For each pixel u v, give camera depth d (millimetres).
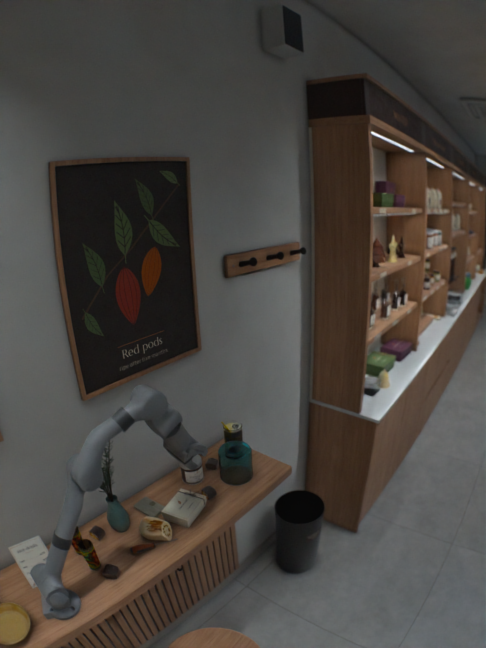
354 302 1738
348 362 1853
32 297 852
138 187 1014
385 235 2483
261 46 1239
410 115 1843
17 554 797
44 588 691
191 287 1258
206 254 1290
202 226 1248
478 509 2142
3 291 786
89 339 1001
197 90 1081
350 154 1514
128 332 1100
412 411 2485
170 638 1478
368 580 1783
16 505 882
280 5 1114
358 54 1844
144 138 990
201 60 1052
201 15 984
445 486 2424
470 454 2718
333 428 2028
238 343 1517
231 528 1728
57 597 689
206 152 1182
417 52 1876
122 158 941
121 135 930
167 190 1094
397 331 2652
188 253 1217
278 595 1750
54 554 724
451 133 4022
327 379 1963
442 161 2481
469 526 2019
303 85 1499
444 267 3178
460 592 1563
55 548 727
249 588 1805
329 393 1980
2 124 664
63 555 734
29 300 847
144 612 1347
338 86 1422
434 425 3176
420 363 2416
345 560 1946
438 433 3054
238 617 1620
